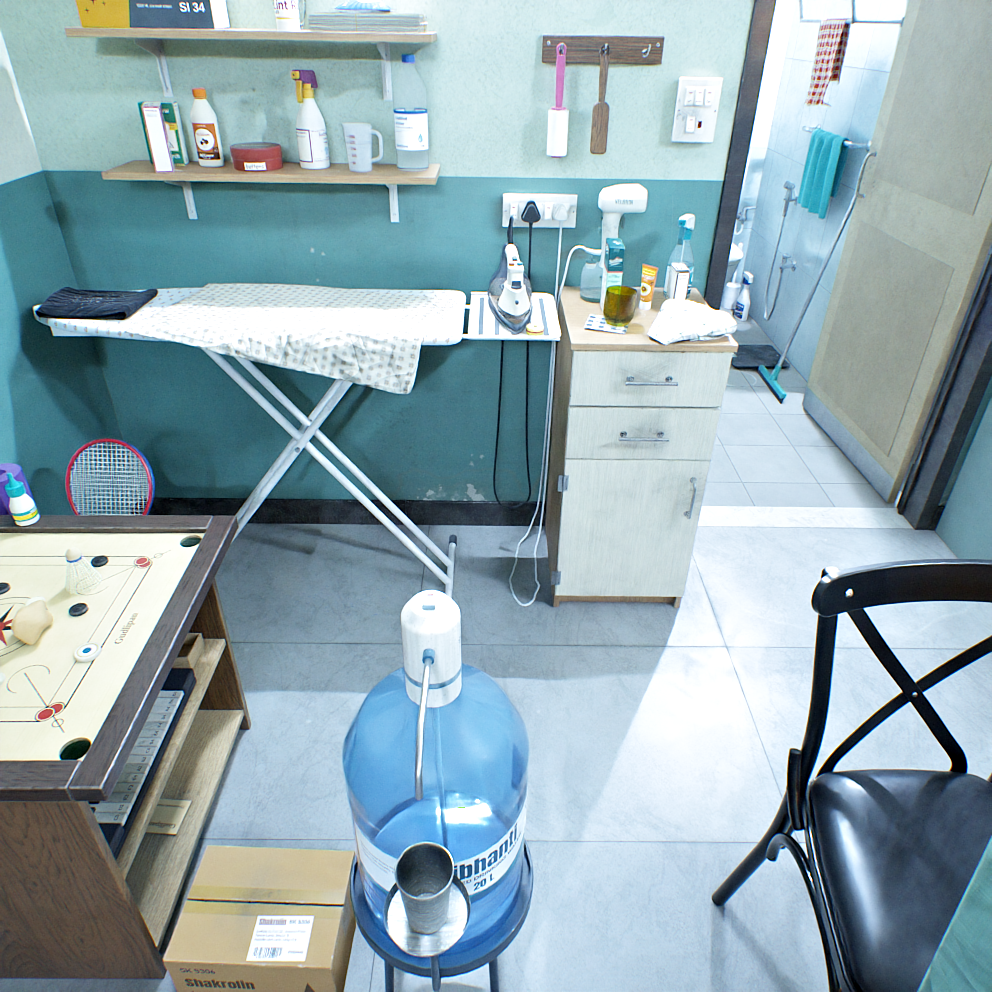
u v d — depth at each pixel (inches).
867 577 40.54
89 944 51.15
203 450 96.48
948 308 93.97
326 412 76.20
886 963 37.53
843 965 39.00
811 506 107.96
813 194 133.66
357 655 81.54
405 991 53.53
